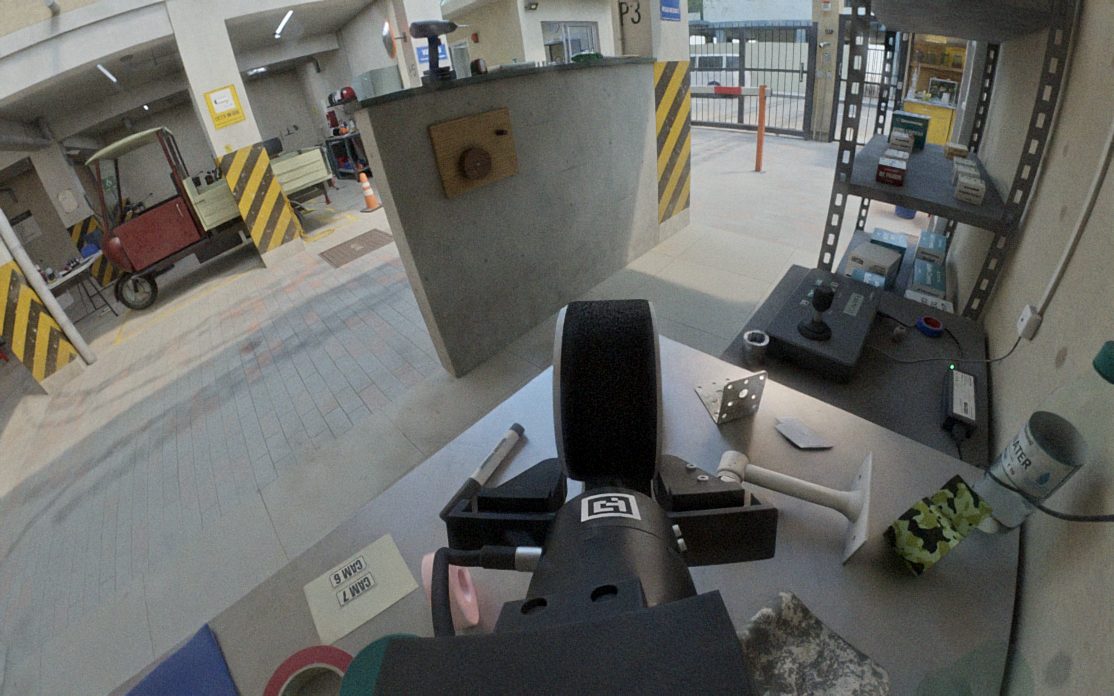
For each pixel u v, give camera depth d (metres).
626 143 2.115
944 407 0.473
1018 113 0.632
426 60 3.913
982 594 0.227
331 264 3.235
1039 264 0.434
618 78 1.889
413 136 1.267
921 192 0.691
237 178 2.990
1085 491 0.197
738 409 0.436
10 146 2.080
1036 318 0.391
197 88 2.433
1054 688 0.124
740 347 0.670
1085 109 0.312
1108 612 0.117
